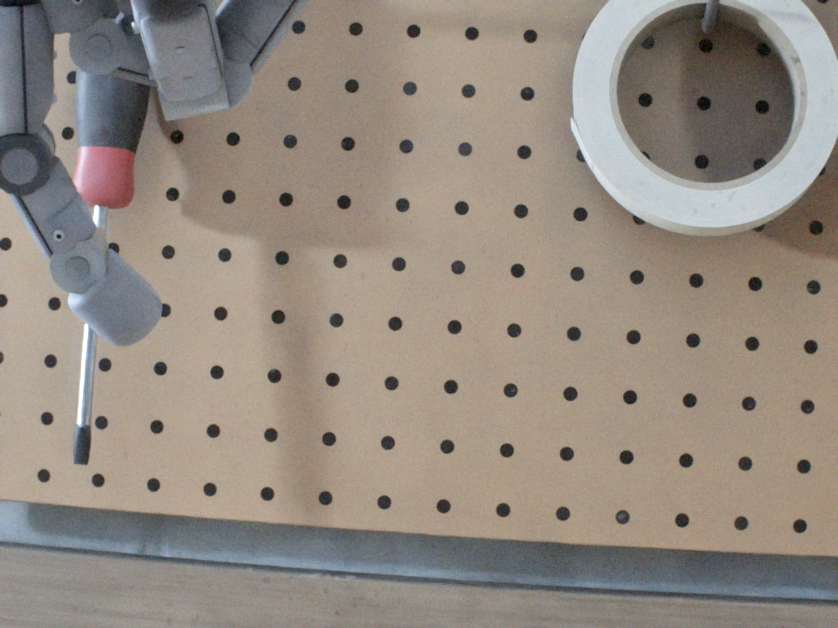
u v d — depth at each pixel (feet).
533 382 2.488
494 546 2.551
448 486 2.490
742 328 2.464
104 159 2.454
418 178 2.521
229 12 1.293
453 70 2.525
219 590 2.526
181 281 2.545
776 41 2.393
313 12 2.550
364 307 2.517
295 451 2.514
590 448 2.474
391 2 2.540
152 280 2.549
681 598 2.464
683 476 2.459
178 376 2.537
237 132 2.550
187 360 2.537
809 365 2.451
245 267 2.537
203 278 2.542
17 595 2.555
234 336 2.533
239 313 2.534
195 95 1.275
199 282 2.542
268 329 2.528
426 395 2.501
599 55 2.387
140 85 2.472
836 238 2.458
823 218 2.462
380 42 2.538
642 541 2.459
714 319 2.468
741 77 2.485
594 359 2.481
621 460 2.469
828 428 2.443
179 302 2.543
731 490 2.451
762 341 2.460
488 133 2.515
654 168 2.363
